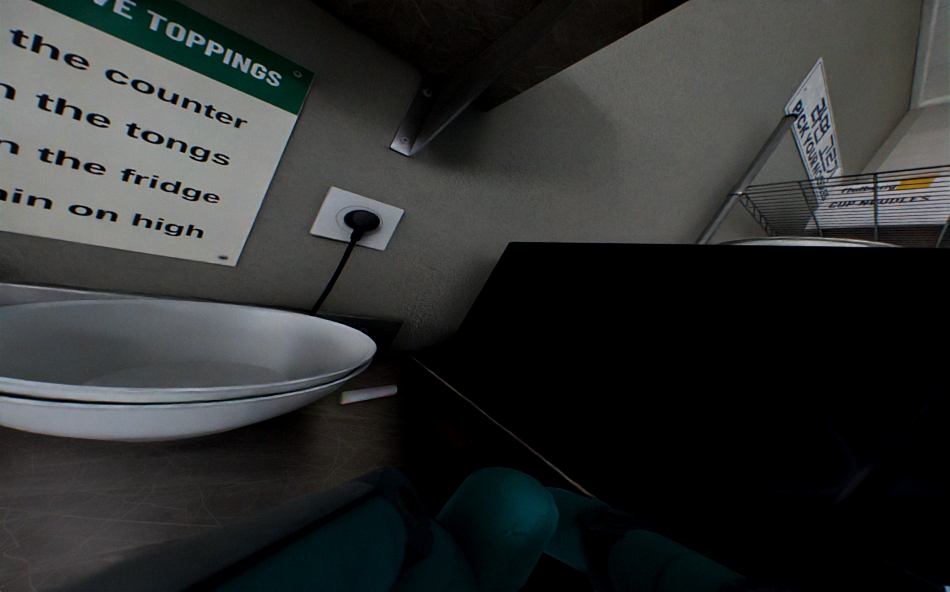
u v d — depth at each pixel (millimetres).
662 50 490
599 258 295
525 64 296
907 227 760
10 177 234
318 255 371
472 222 457
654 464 209
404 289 450
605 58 446
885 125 1173
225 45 258
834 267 175
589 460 251
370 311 439
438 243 444
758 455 174
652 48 479
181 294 321
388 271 425
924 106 1198
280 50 278
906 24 881
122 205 269
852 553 142
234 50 262
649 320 242
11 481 131
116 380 198
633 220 651
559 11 205
